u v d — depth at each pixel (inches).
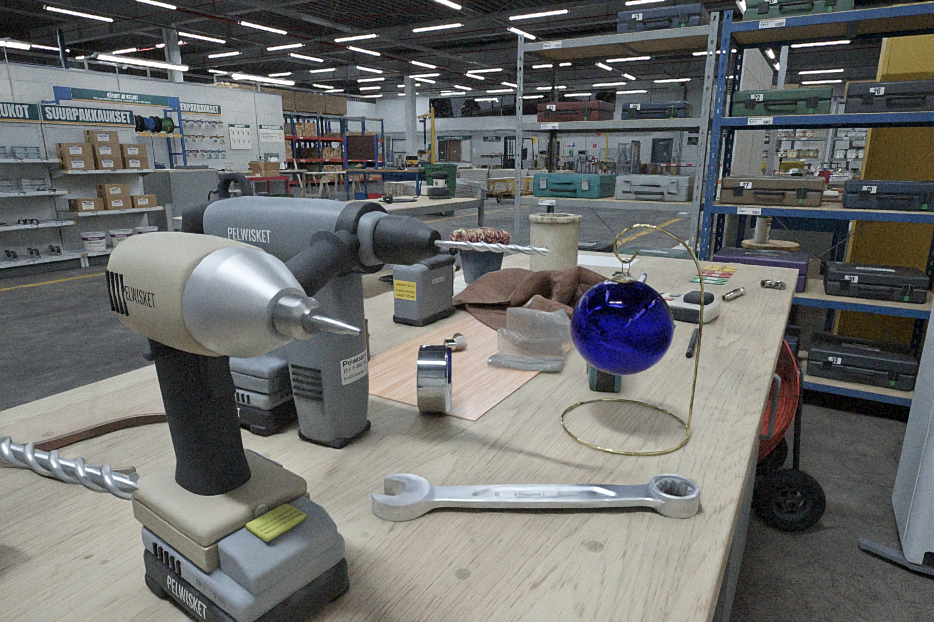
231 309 11.06
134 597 14.59
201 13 633.83
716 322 39.01
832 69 862.17
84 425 23.88
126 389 27.57
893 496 76.54
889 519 77.10
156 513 13.81
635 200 121.19
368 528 17.31
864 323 127.66
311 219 19.77
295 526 13.39
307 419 21.96
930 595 63.73
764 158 353.40
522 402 26.23
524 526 17.43
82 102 355.15
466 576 15.35
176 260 11.74
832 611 61.44
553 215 54.59
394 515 17.56
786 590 64.41
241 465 14.34
